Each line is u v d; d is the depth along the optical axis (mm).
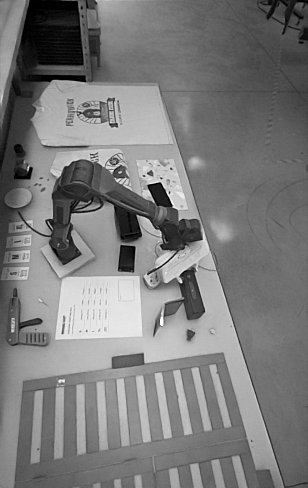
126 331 845
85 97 1504
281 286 1980
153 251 1010
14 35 660
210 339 854
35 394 736
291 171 2677
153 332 851
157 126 1416
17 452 665
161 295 919
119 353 810
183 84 3399
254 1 5311
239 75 3645
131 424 714
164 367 795
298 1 5136
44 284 906
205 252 879
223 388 778
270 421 1517
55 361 784
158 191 1157
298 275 2042
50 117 1383
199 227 754
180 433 713
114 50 3734
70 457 668
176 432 713
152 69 3538
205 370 800
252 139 2905
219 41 4176
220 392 776
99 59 3335
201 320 884
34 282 907
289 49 4231
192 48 3968
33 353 790
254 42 4264
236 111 3170
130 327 853
